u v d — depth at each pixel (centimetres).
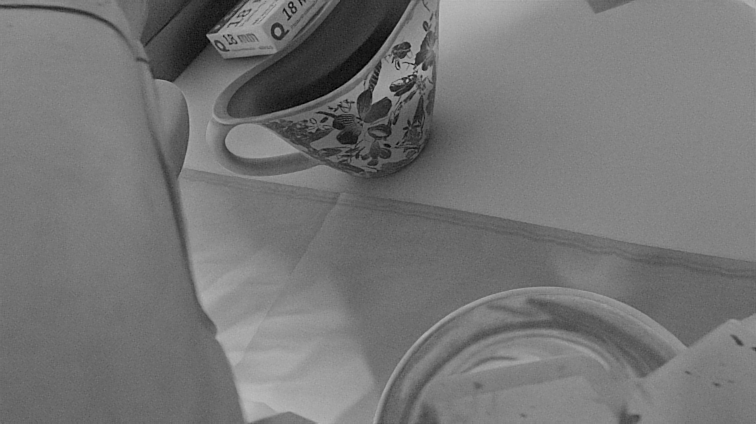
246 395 26.4
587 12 35.3
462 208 29.2
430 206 29.8
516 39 35.9
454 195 29.9
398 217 30.0
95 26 5.7
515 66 34.4
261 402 26.0
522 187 28.8
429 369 16.9
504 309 17.3
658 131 28.3
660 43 31.8
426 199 30.3
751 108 27.4
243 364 27.5
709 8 32.3
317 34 30.6
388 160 31.0
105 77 5.3
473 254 27.2
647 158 27.5
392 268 28.2
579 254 25.5
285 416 6.5
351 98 27.3
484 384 7.1
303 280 29.4
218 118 27.2
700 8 32.5
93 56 5.4
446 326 17.5
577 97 31.3
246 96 29.0
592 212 26.7
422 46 28.5
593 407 6.7
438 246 28.1
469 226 28.3
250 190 35.0
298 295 29.0
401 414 16.3
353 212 31.2
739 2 31.8
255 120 26.5
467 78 35.1
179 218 5.7
